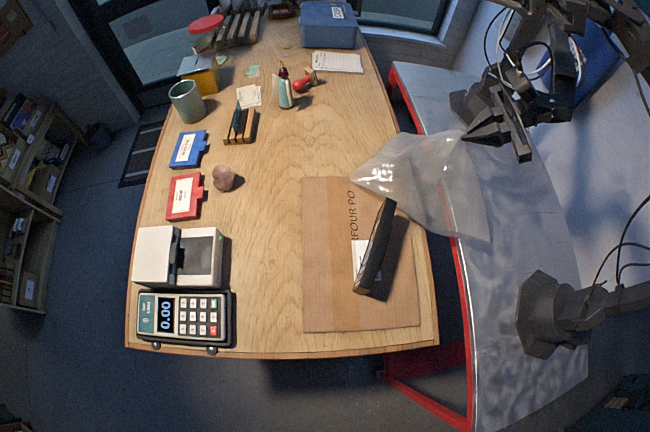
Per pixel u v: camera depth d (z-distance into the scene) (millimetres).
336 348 404
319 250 452
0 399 959
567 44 186
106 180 1605
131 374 1180
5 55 563
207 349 402
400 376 981
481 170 524
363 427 1096
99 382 1149
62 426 1004
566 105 208
